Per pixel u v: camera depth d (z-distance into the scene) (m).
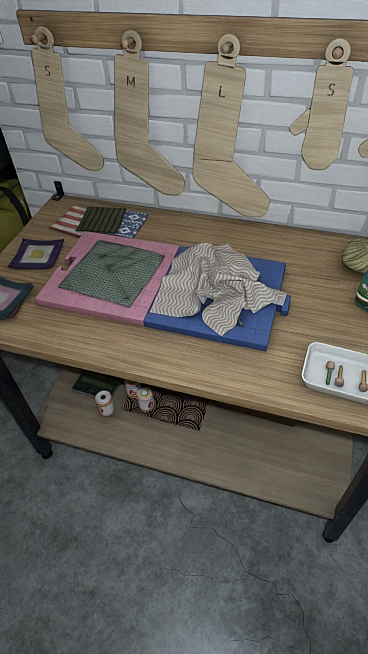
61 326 1.020
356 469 1.515
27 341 0.994
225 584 1.301
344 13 0.862
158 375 0.914
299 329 0.981
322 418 0.834
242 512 1.437
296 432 1.423
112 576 1.329
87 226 1.263
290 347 0.948
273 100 1.019
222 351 0.949
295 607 1.255
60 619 1.261
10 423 1.699
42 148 1.304
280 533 1.388
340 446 1.384
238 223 1.258
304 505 1.268
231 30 0.923
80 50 1.064
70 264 1.169
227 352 0.947
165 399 1.528
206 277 1.025
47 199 1.446
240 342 0.947
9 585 1.325
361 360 0.900
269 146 1.097
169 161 1.211
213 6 0.919
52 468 1.568
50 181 1.388
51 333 1.007
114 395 1.550
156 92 1.087
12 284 1.108
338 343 0.949
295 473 1.332
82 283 1.081
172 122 1.130
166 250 1.159
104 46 1.023
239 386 0.887
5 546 1.400
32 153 1.332
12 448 1.627
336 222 1.196
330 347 0.910
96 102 1.150
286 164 1.120
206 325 0.975
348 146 1.044
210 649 1.199
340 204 1.152
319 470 1.335
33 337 1.001
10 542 1.407
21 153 1.342
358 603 1.254
